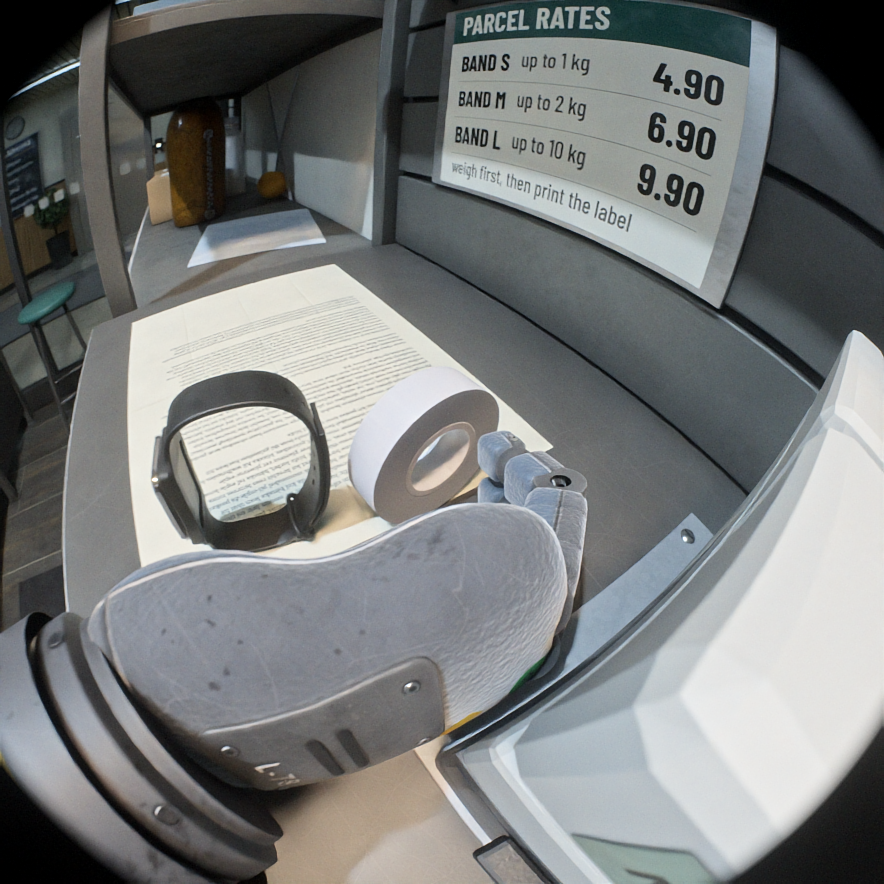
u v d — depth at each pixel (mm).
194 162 591
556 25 173
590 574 182
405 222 461
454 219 386
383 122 383
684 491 224
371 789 108
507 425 255
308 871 76
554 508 106
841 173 87
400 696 54
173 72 424
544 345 333
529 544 67
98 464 203
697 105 139
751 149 128
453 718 68
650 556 186
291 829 90
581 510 106
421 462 201
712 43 100
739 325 197
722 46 97
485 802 65
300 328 326
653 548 190
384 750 58
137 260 546
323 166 646
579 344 317
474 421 179
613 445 250
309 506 179
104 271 307
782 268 152
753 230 158
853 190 86
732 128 130
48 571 913
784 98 91
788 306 158
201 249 555
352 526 194
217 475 208
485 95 267
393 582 58
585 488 115
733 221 163
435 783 111
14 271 1016
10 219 863
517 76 231
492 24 212
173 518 135
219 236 606
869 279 101
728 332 202
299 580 55
